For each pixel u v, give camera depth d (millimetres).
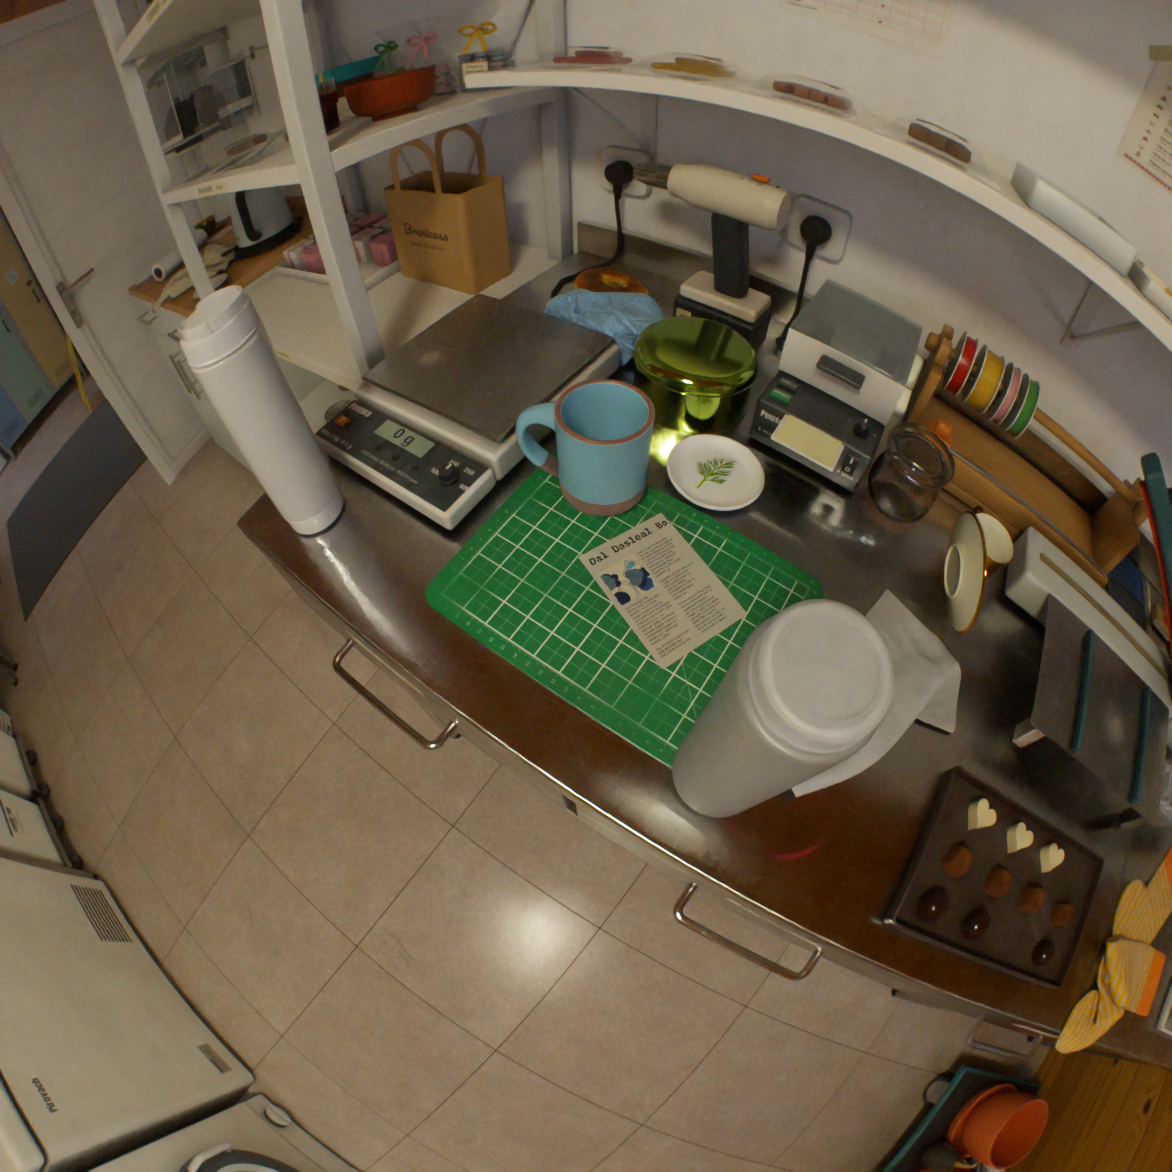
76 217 749
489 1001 1006
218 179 429
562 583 484
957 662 429
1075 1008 234
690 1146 772
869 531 512
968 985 289
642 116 531
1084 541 492
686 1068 905
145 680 1380
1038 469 553
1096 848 325
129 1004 649
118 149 714
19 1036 268
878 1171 614
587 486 471
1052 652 381
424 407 526
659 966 1049
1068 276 342
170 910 1034
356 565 501
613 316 596
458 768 1287
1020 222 227
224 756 1278
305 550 511
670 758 410
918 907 333
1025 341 460
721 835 383
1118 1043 185
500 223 692
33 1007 357
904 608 468
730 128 489
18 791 957
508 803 1246
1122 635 383
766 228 479
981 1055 763
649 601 474
